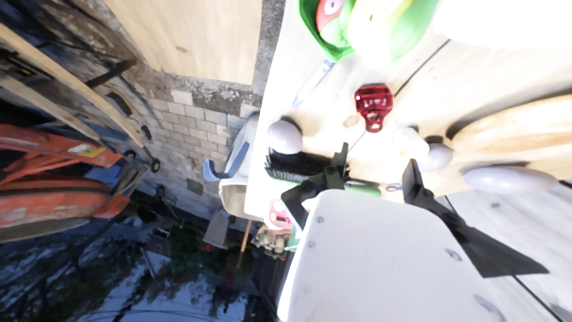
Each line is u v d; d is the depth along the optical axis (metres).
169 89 1.186
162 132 1.751
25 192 1.378
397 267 0.069
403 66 0.179
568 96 0.175
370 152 0.340
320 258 0.084
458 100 0.200
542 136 0.181
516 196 0.356
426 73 0.180
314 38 0.142
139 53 0.960
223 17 0.711
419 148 0.246
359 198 0.110
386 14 0.089
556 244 0.321
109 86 1.273
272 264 2.873
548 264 0.322
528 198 0.347
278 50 0.202
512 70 0.176
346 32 0.129
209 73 1.024
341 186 0.129
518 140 0.188
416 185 0.116
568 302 0.310
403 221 0.088
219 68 0.985
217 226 3.682
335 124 0.302
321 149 0.369
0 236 1.466
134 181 2.157
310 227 0.101
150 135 1.830
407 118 0.241
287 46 0.195
